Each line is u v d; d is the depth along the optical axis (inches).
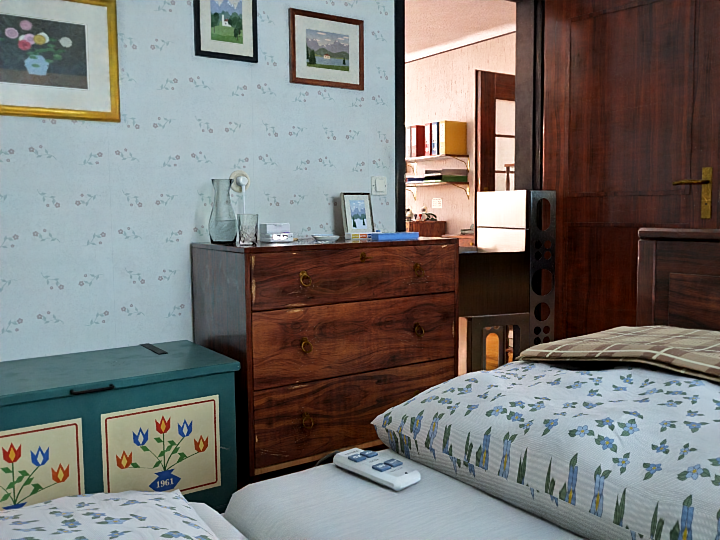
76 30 87.42
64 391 71.17
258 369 85.38
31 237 86.48
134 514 28.74
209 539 27.61
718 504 30.49
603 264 126.81
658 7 116.26
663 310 68.83
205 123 98.34
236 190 101.33
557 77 131.69
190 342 94.29
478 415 43.27
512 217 129.74
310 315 89.12
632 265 122.56
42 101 85.73
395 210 118.37
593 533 35.48
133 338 94.49
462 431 43.25
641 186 120.42
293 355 88.07
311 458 90.64
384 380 96.60
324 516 39.26
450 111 273.26
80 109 88.29
